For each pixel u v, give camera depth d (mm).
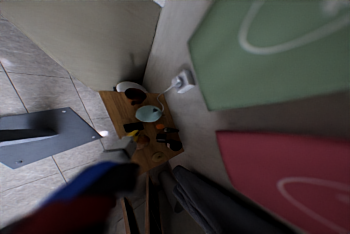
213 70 150
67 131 633
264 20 91
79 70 484
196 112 326
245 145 155
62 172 603
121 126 354
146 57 475
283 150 117
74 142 647
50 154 576
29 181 525
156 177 996
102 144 750
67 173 615
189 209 356
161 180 904
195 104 315
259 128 181
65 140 622
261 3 91
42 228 64
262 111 168
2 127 491
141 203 810
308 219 119
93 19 275
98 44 358
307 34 78
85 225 74
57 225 67
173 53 317
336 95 106
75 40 327
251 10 97
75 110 680
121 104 365
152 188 735
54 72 641
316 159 97
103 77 587
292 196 124
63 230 66
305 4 73
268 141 128
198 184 352
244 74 122
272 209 157
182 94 358
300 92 93
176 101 416
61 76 659
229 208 254
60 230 65
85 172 115
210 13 131
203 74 168
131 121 380
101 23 289
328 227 106
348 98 101
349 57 66
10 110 518
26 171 523
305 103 125
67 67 448
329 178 92
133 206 793
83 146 680
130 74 607
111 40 351
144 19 299
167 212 696
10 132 387
